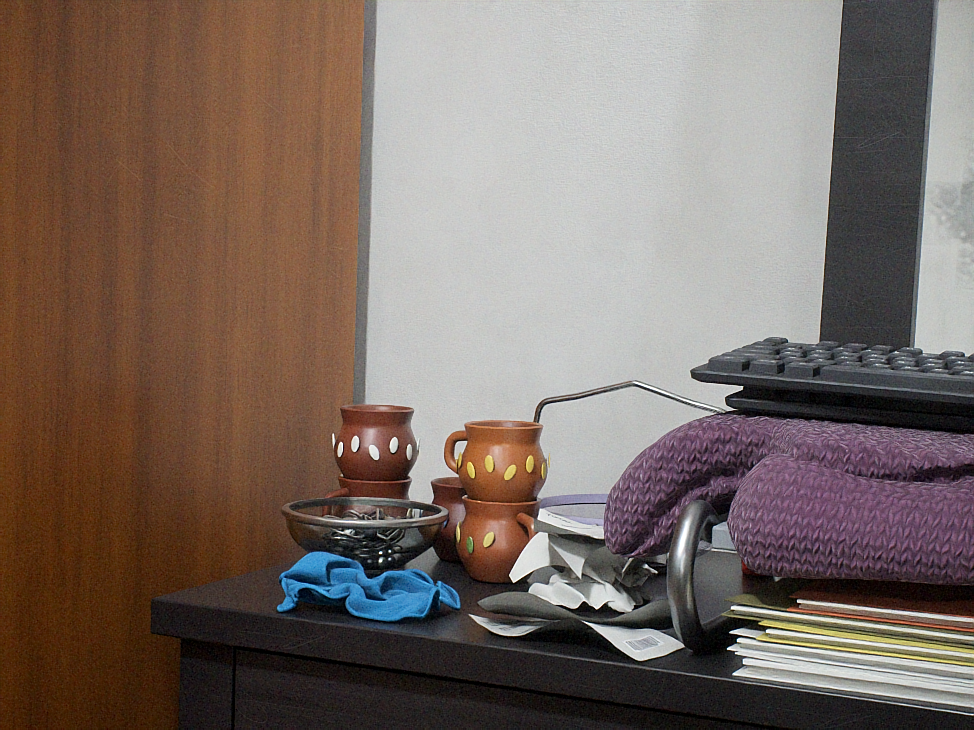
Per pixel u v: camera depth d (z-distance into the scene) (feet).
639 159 5.593
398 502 5.008
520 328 5.786
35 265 4.565
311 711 4.375
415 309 5.940
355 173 5.864
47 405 4.635
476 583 4.809
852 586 4.106
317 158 5.663
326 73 5.680
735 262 5.479
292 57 5.510
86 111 4.700
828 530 3.839
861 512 3.838
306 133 5.601
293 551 5.675
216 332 5.252
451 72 5.849
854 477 3.900
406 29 5.910
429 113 5.888
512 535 4.767
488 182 5.811
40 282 4.585
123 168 4.843
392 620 4.290
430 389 5.930
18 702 4.608
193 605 4.443
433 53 5.873
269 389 5.506
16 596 4.577
